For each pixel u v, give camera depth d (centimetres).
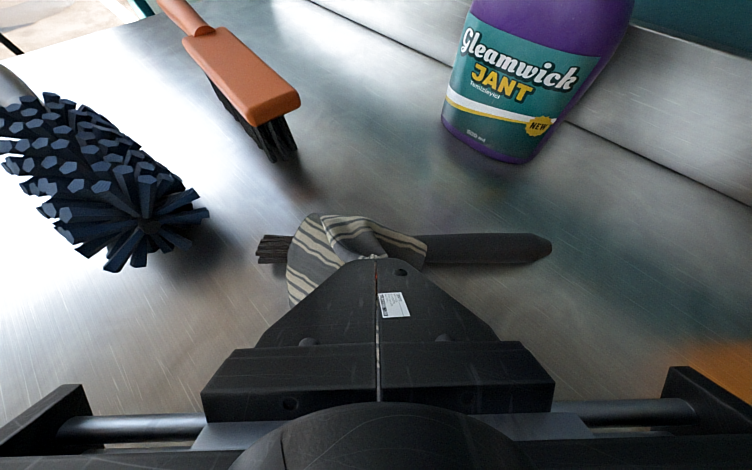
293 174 23.5
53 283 18.1
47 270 18.6
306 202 21.9
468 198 22.2
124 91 29.9
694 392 5.5
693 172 23.0
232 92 19.1
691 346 16.3
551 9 15.0
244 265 18.9
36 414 5.1
